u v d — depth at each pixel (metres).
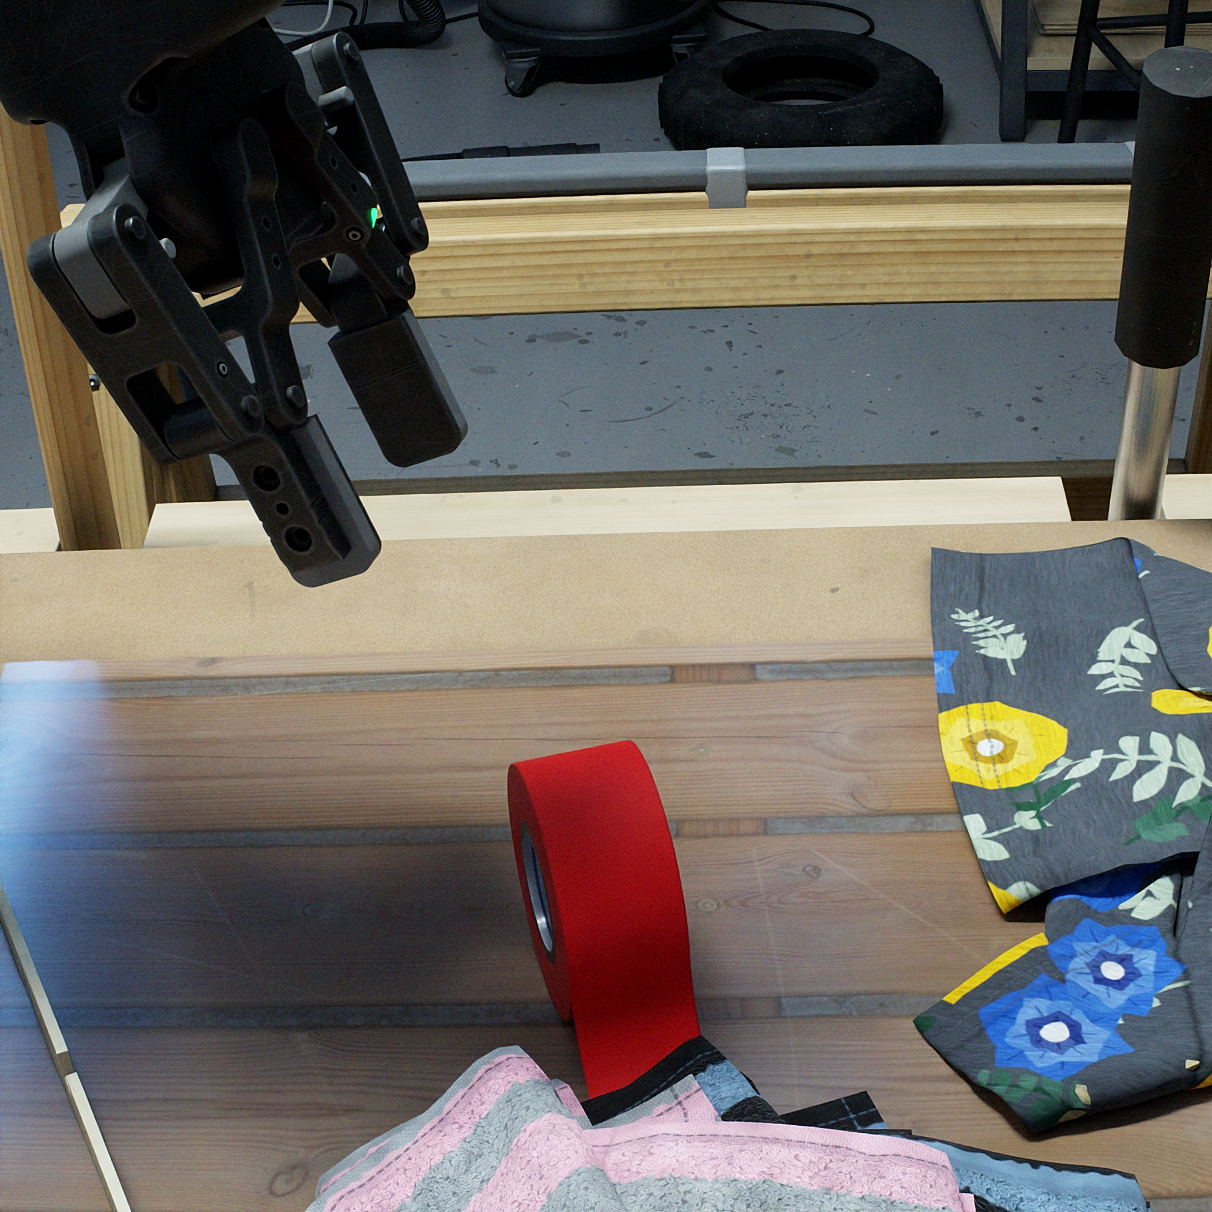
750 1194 0.526
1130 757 0.683
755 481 1.430
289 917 0.676
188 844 0.704
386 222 0.589
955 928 0.659
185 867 0.696
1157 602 0.762
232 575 0.824
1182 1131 0.593
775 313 2.694
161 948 0.668
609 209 1.260
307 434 0.527
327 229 0.563
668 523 0.890
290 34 3.471
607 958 0.601
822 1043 0.627
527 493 0.912
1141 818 0.669
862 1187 0.530
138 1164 0.601
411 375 0.586
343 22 3.505
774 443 2.468
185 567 0.829
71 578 0.827
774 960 0.653
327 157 0.551
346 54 0.580
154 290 0.483
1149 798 0.673
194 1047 0.635
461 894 0.681
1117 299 1.228
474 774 0.725
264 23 0.554
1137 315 0.766
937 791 0.707
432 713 0.750
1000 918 0.662
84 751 0.742
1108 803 0.675
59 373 0.829
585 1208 0.514
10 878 0.695
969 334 2.637
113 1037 0.639
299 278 0.576
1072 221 1.212
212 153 0.515
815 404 2.528
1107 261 1.220
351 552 0.540
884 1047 0.624
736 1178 0.530
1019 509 0.887
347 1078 0.624
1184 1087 0.598
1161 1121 0.596
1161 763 0.678
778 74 3.215
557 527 0.892
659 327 2.679
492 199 1.261
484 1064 0.576
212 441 0.506
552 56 3.346
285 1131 0.609
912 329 2.651
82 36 0.489
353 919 0.675
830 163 1.248
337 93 0.577
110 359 0.496
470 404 2.562
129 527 1.298
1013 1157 0.573
